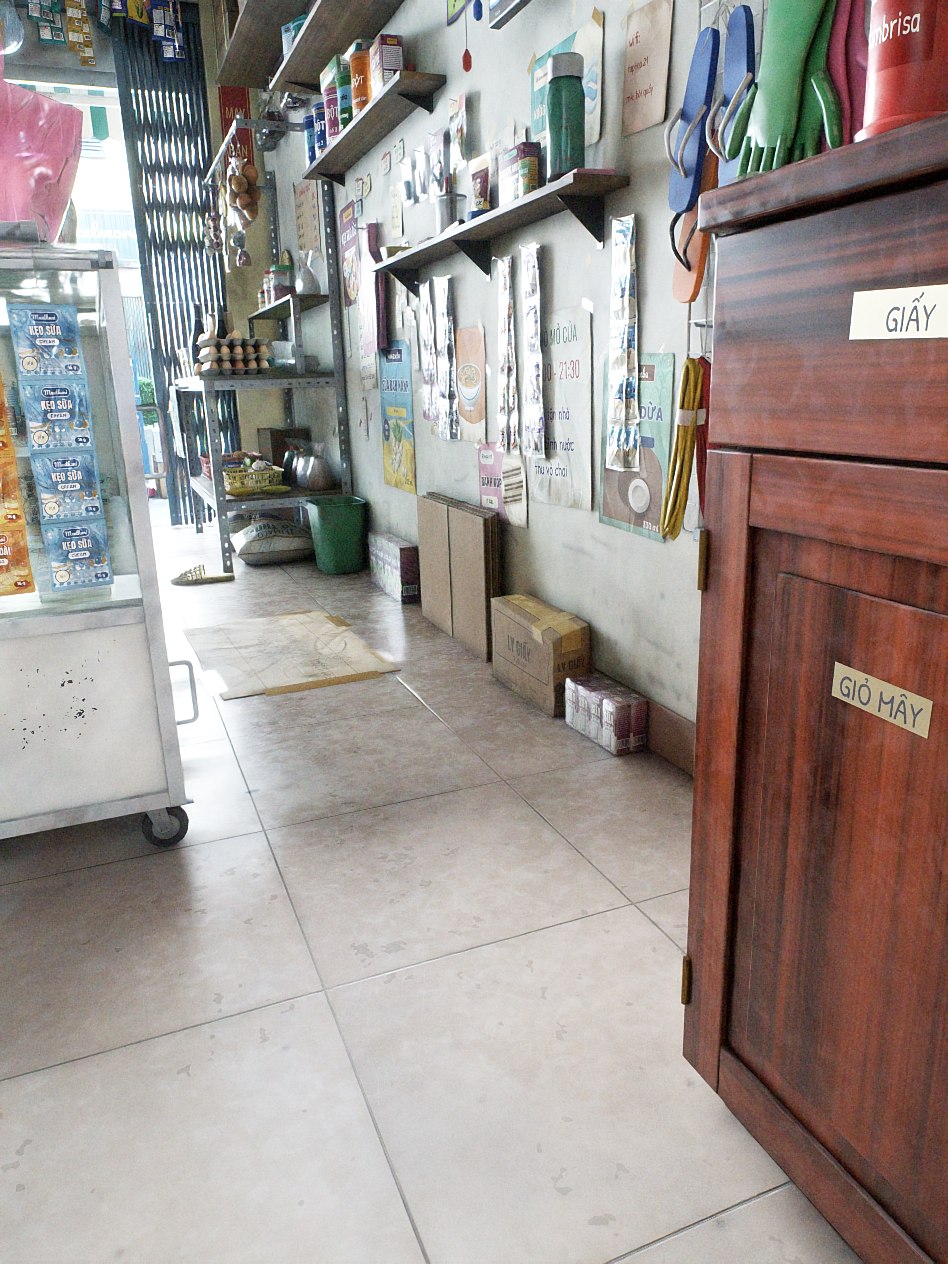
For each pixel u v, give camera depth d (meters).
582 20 1.683
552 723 1.937
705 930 0.799
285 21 3.490
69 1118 0.922
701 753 0.769
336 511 3.454
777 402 0.628
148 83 4.325
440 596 2.663
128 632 1.308
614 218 1.611
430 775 1.700
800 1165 0.716
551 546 2.089
